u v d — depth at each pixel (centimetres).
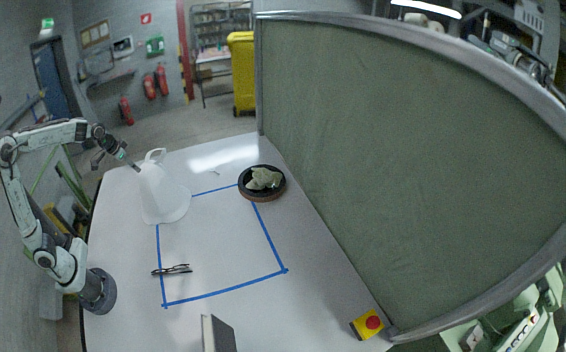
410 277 39.6
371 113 41.8
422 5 218.9
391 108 36.5
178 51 291.5
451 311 26.7
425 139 30.9
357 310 51.7
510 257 16.7
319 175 72.1
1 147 12.0
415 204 36.1
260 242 69.3
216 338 29.2
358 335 44.3
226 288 56.6
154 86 310.9
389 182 42.6
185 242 67.2
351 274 60.7
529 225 13.7
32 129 20.7
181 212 75.0
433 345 53.5
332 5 333.1
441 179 29.2
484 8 141.2
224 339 34.3
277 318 50.6
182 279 57.2
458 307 25.3
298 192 86.8
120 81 271.5
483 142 20.3
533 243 12.7
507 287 14.4
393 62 31.8
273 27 71.5
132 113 319.5
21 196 19.4
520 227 15.4
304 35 54.8
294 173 92.9
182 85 335.5
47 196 127.9
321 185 73.3
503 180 18.0
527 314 23.6
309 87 63.1
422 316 36.0
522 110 12.8
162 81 300.2
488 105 17.8
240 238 70.1
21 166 87.4
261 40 84.7
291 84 72.5
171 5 231.5
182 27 281.8
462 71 20.1
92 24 177.0
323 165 68.0
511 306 33.5
